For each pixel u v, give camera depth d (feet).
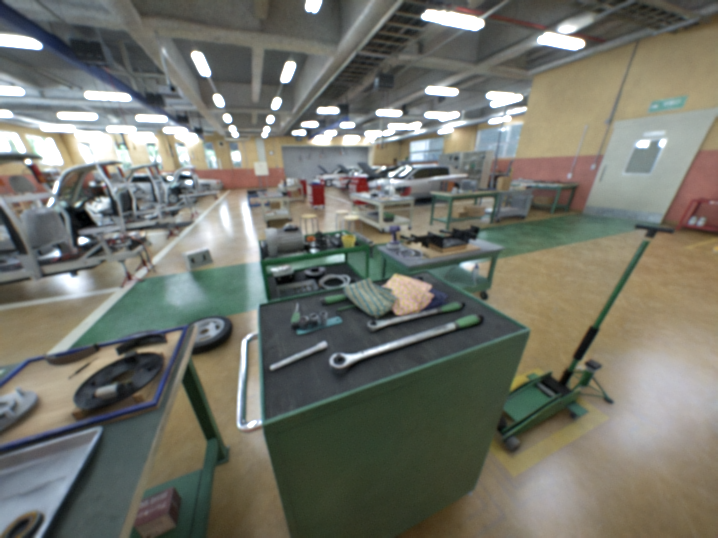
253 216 25.015
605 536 3.130
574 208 21.965
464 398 2.208
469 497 3.524
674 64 15.815
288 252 5.686
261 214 25.979
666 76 16.177
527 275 10.254
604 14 12.614
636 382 5.240
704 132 15.087
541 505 3.422
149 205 35.836
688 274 9.903
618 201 19.114
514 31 17.875
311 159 67.589
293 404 1.587
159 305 8.845
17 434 1.972
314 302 2.776
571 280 9.714
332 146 67.948
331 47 16.712
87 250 10.033
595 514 3.323
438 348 2.027
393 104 32.773
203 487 3.230
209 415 3.649
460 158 37.474
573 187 21.526
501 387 2.398
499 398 2.477
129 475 1.712
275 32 15.680
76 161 48.742
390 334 2.212
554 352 6.117
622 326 6.983
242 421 1.719
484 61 19.914
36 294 9.978
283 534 3.226
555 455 3.992
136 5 13.239
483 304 2.606
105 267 12.616
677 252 12.178
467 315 2.452
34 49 22.508
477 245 7.978
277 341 2.169
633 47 17.292
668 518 3.271
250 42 15.562
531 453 4.022
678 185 16.315
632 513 3.324
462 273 8.870
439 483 2.749
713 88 14.670
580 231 16.197
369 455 1.987
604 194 19.810
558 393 4.660
